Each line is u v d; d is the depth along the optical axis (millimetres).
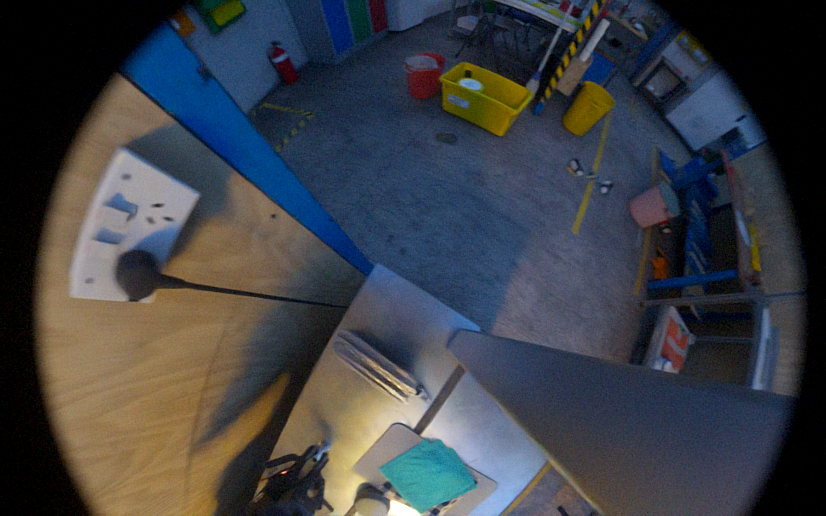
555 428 68
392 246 1132
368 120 1165
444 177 1151
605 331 1132
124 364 99
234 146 129
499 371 144
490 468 361
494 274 1133
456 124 1170
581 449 51
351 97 1174
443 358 368
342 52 1099
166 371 163
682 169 1020
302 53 1044
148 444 136
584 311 1134
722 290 723
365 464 355
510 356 142
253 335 337
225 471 394
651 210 980
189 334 189
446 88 965
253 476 642
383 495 343
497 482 360
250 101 1069
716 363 648
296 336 516
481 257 1136
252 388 409
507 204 1150
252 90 999
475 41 1163
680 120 1021
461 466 354
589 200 1165
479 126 1173
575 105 968
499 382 134
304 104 1170
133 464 103
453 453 358
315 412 361
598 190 1171
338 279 576
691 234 812
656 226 1175
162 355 152
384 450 357
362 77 1187
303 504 184
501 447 363
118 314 86
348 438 360
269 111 1168
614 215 1166
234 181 156
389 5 880
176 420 193
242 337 307
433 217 1140
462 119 1173
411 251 1132
